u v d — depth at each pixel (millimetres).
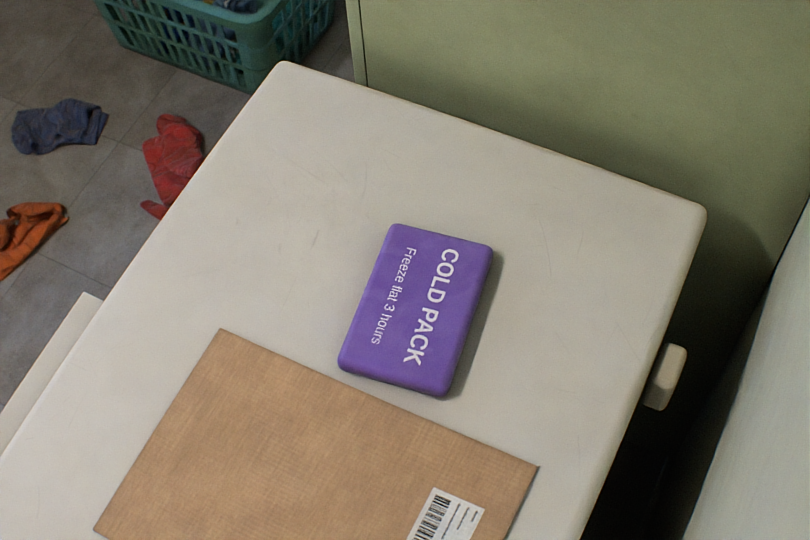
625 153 1111
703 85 970
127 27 2272
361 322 952
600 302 978
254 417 921
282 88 1149
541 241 1020
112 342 975
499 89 1123
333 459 896
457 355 933
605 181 1058
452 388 935
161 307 995
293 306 990
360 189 1065
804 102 919
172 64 2332
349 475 887
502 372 941
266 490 881
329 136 1106
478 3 1027
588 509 869
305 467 892
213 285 1007
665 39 945
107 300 1004
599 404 919
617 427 907
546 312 975
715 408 1253
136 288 1009
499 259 1010
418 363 926
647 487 1735
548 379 935
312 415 920
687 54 947
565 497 871
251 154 1097
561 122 1120
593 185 1055
